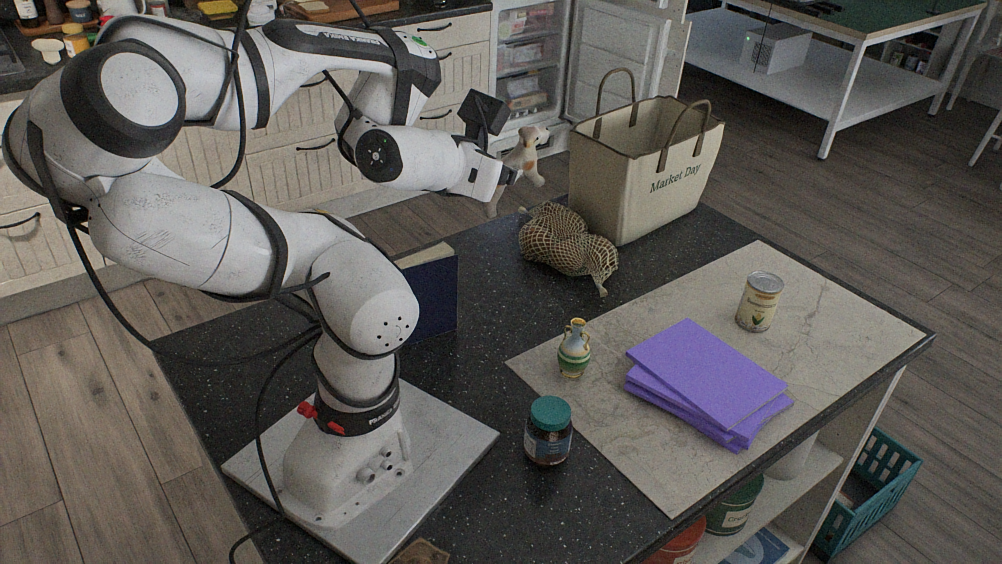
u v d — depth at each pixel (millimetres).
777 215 3613
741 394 1213
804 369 1340
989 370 2750
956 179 4030
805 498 1826
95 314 2757
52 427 2307
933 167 4138
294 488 1020
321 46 840
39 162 670
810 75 4590
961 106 4918
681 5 3117
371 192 3409
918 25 3935
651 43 3316
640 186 1550
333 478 994
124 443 2270
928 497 2255
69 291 2772
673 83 3380
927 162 4187
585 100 3702
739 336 1407
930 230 3568
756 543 1871
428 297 1302
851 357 1374
